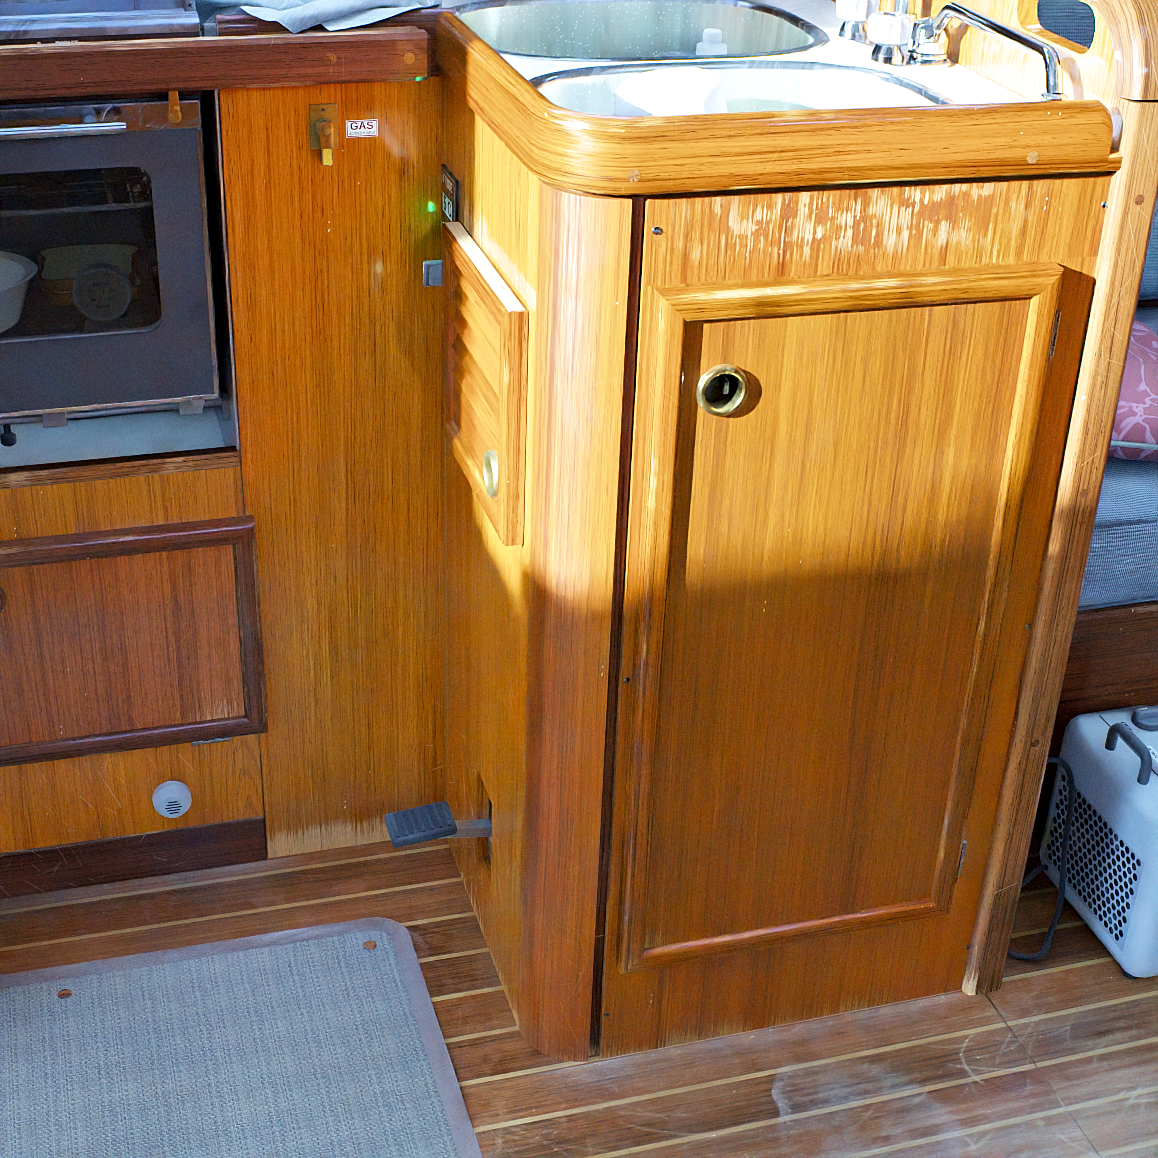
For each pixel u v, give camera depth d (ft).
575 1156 5.427
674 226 4.427
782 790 5.389
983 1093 5.709
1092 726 6.285
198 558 5.912
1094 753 6.202
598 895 5.473
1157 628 6.463
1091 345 4.929
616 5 6.218
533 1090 5.663
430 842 6.767
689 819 5.338
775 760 5.322
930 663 5.312
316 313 5.660
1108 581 6.278
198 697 6.173
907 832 5.629
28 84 4.862
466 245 5.166
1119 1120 5.619
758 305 4.529
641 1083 5.705
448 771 6.596
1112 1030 5.980
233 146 5.325
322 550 6.082
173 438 6.286
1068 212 4.734
